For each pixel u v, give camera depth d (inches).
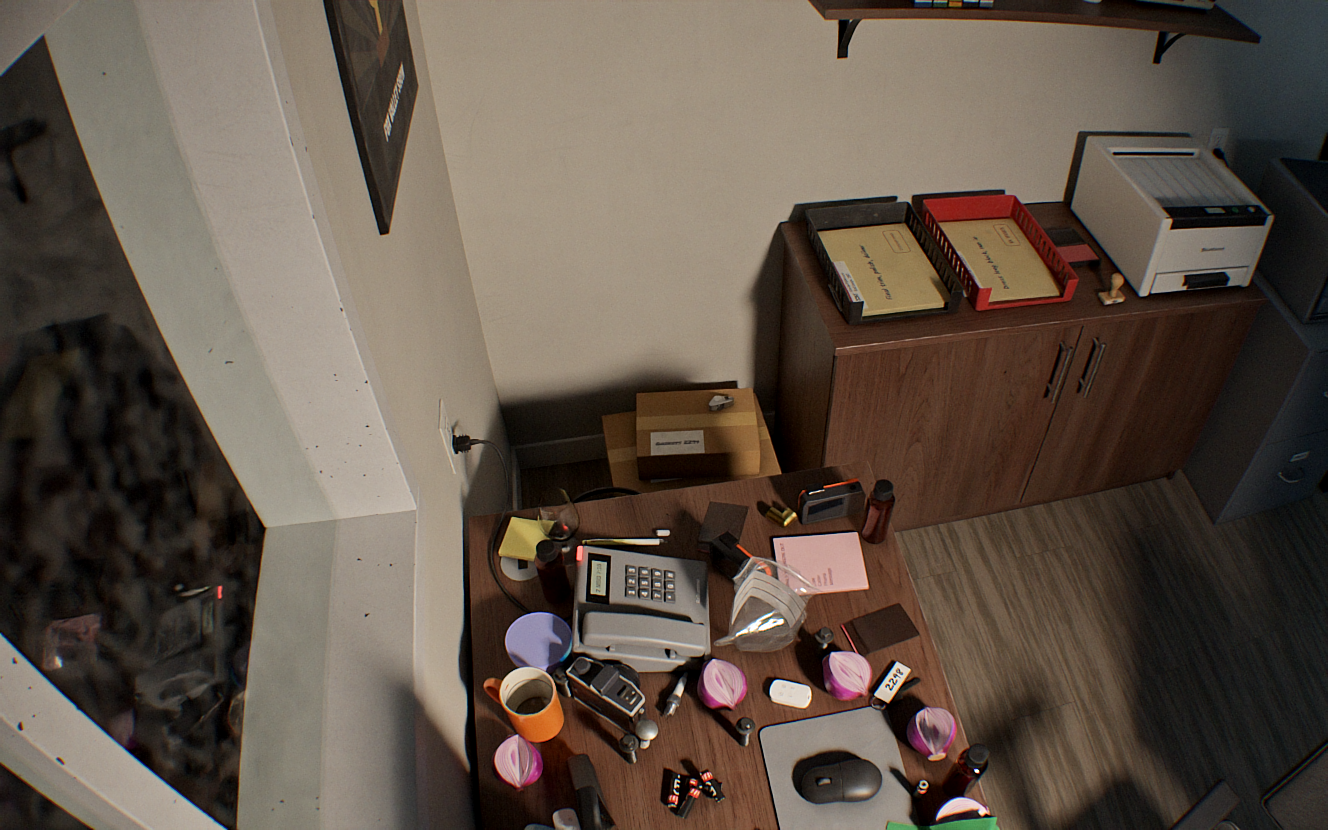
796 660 51.36
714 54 69.58
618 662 50.23
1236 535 88.52
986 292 70.97
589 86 70.13
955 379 75.26
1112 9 61.71
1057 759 73.06
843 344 70.21
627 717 46.57
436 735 41.40
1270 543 87.15
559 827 44.13
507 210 77.50
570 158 74.77
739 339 92.59
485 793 46.00
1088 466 88.30
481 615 54.35
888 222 81.14
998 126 77.71
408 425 47.29
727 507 59.55
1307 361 70.81
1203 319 74.71
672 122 73.71
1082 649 80.96
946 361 73.49
